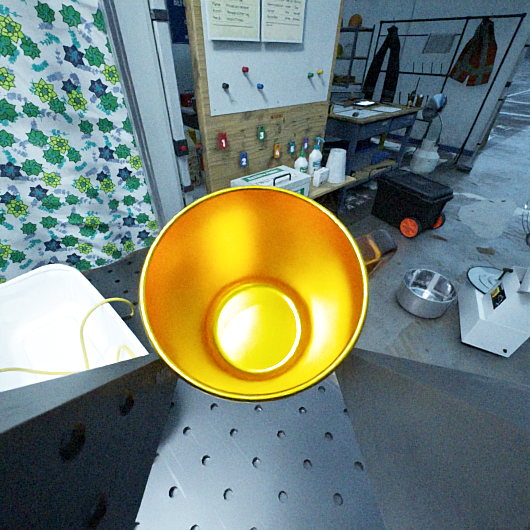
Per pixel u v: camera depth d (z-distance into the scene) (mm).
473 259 2224
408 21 3845
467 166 3903
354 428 97
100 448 59
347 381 104
